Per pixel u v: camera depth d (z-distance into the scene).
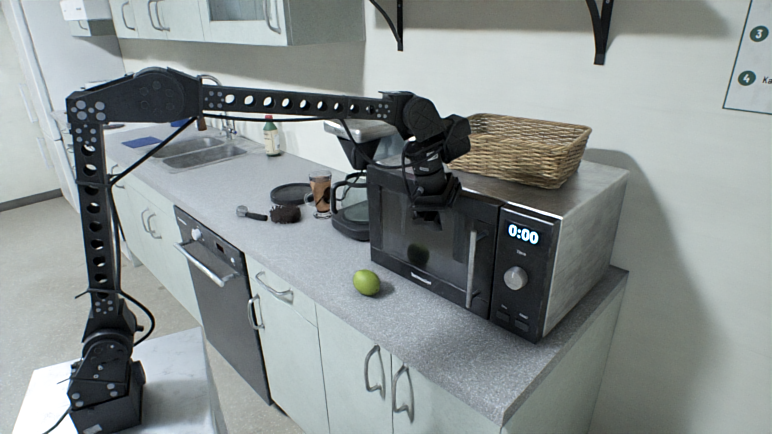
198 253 1.789
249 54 2.167
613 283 1.103
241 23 1.510
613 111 1.061
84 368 0.641
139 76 0.542
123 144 2.399
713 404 1.100
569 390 1.053
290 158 2.101
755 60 0.840
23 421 0.716
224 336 1.894
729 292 0.999
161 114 0.564
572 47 1.083
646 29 0.958
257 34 1.460
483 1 1.211
